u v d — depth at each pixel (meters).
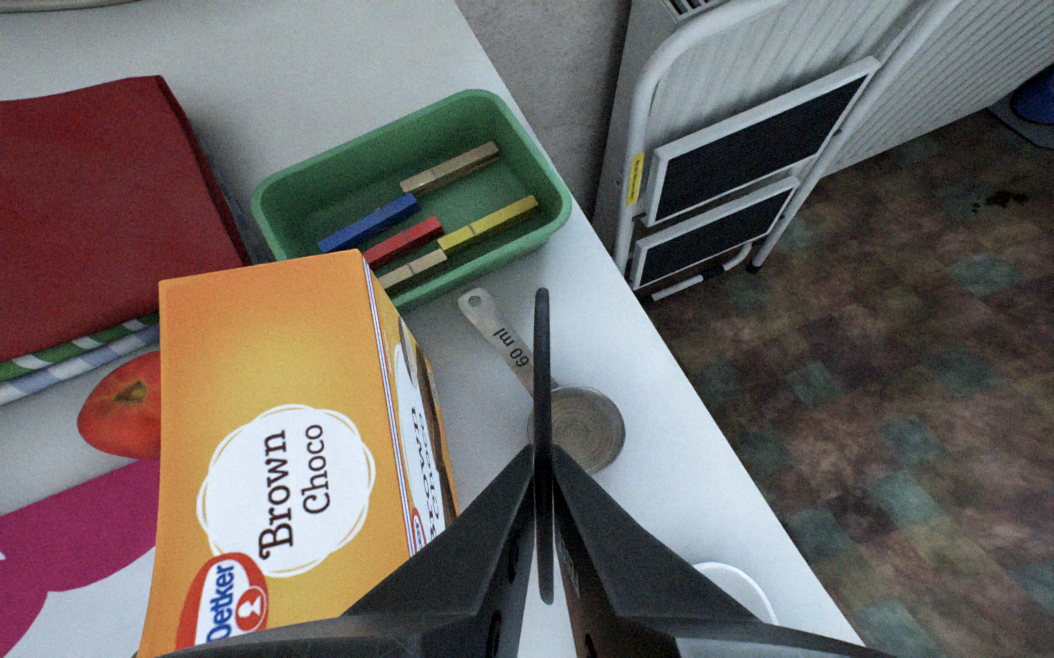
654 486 0.316
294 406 0.157
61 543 0.322
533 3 0.591
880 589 1.087
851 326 1.247
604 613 0.071
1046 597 1.088
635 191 0.746
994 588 1.089
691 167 0.752
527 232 0.368
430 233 0.361
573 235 0.370
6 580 0.319
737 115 0.723
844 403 1.194
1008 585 1.091
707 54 0.613
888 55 0.816
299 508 0.148
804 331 1.249
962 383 1.198
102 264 0.326
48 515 0.327
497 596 0.077
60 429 0.346
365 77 0.421
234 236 0.344
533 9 0.598
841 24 0.691
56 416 0.349
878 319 1.249
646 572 0.073
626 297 0.354
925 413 1.181
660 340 0.343
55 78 0.428
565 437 0.326
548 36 0.642
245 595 0.141
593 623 0.078
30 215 0.337
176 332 0.164
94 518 0.324
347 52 0.430
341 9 0.443
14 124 0.357
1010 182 1.335
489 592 0.072
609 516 0.088
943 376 1.204
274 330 0.165
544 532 0.117
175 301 0.168
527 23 0.612
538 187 0.354
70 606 0.312
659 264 1.009
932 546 1.107
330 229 0.377
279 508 0.147
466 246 0.364
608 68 0.741
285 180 0.347
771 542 0.304
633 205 0.784
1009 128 1.376
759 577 0.299
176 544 0.144
